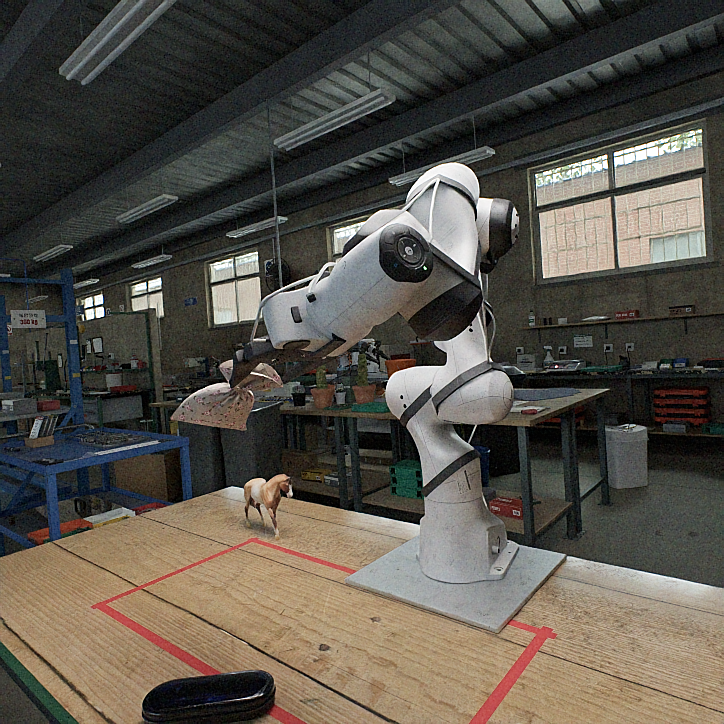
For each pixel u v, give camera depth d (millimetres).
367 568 1000
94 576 1072
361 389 3555
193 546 1203
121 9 2693
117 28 2802
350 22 3970
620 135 5429
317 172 6671
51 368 8244
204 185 7738
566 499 2998
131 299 13078
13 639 844
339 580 975
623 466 3843
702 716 577
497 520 1003
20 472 3555
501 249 950
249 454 3054
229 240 10052
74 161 6457
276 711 632
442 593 881
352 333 601
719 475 4013
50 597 989
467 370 903
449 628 788
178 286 11379
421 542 998
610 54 4331
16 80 4063
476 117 5989
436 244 630
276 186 7179
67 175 6915
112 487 2848
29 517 2465
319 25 4080
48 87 4708
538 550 1028
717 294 4983
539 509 2895
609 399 5684
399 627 800
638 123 5280
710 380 5064
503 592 870
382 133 5930
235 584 989
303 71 4333
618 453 3837
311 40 4251
